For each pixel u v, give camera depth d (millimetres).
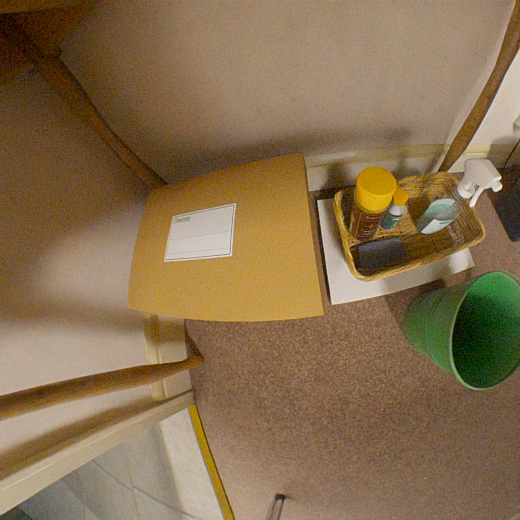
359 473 133
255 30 178
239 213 259
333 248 422
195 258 221
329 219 460
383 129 409
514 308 191
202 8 116
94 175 165
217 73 221
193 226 248
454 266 383
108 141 164
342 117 364
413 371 302
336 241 430
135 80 154
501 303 222
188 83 215
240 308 190
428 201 473
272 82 267
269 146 399
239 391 273
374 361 325
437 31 197
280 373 311
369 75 283
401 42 224
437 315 224
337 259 408
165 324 284
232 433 191
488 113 369
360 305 397
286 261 222
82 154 128
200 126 300
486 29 168
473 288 278
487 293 253
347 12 176
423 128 417
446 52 233
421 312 290
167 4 83
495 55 214
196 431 164
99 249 167
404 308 387
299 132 382
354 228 373
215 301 193
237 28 167
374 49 237
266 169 301
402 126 406
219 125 314
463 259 390
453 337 315
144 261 213
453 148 399
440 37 207
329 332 366
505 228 466
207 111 278
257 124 339
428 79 292
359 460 163
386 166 514
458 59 243
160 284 196
